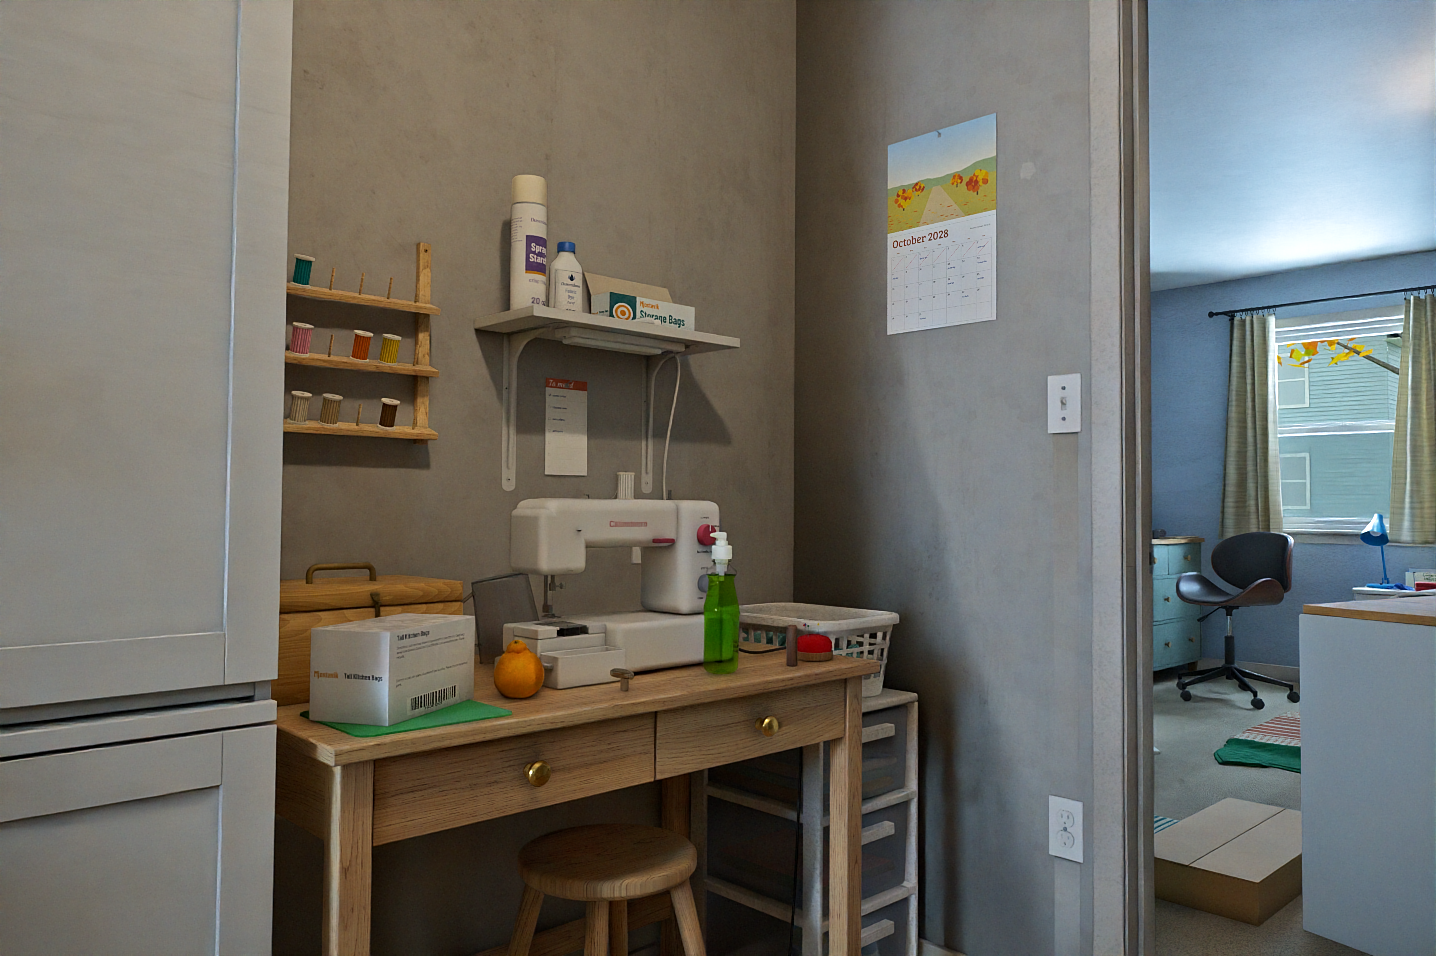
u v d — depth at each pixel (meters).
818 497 2.470
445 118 1.891
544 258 1.877
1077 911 1.970
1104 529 1.942
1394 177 4.417
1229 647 5.557
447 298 1.887
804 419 2.509
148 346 1.075
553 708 1.400
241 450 1.130
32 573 1.000
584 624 1.650
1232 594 6.363
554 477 2.042
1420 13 2.957
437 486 1.866
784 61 2.535
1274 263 5.978
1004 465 2.112
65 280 1.024
